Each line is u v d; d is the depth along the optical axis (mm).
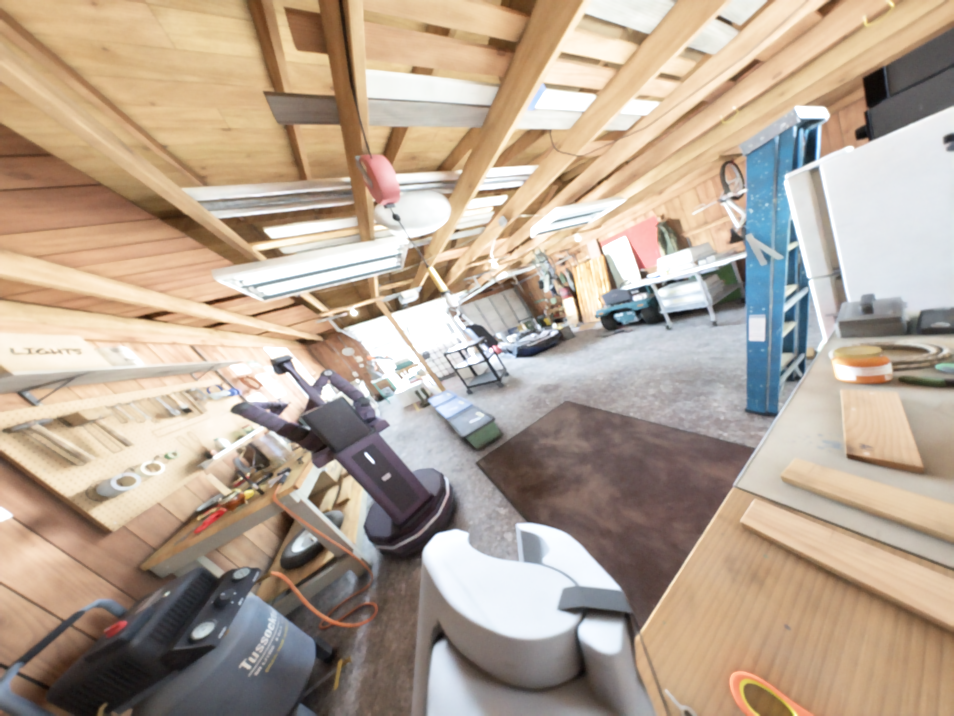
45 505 885
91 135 604
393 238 1754
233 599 827
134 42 892
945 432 391
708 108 1882
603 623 68
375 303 3993
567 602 76
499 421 2588
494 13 785
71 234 991
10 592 722
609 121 1359
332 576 1270
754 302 1182
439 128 1939
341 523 1551
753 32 1227
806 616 270
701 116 1932
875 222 750
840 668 234
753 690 239
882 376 512
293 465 1509
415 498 1423
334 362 5944
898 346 595
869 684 222
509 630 67
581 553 107
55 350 1021
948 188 643
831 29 1387
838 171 747
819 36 1423
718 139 2354
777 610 281
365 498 1885
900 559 275
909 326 661
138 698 665
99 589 864
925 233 702
